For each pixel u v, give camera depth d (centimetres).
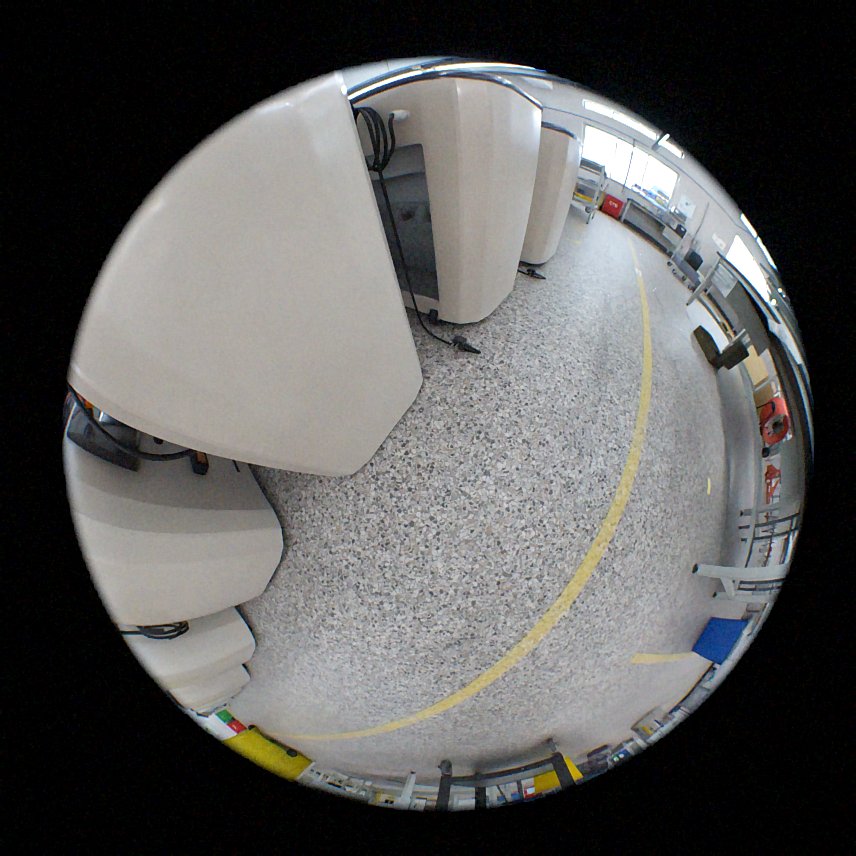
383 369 29.0
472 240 28.1
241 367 10.8
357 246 12.9
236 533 25.3
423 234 41.3
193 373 7.0
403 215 34.9
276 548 35.2
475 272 35.8
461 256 31.7
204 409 9.2
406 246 48.2
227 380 10.1
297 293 11.6
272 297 10.0
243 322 9.0
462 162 12.1
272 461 20.9
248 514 31.5
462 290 40.6
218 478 29.8
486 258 32.5
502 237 29.0
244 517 29.9
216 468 31.1
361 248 13.5
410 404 45.1
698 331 47.6
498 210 22.1
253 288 8.1
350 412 27.8
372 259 15.6
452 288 40.8
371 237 13.7
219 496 26.6
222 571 18.6
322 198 6.7
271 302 10.2
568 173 18.5
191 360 6.4
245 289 7.6
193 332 5.6
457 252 31.0
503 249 32.8
